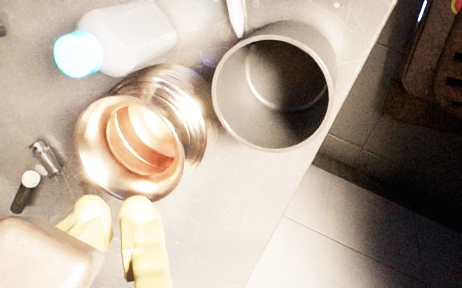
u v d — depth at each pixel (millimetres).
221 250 456
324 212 1057
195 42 373
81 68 272
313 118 324
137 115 408
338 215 1067
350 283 870
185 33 372
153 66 360
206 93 356
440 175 1259
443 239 1145
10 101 456
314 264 881
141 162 392
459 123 1059
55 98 438
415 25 1012
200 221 449
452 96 933
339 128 1288
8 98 455
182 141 330
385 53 1168
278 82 359
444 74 940
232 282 470
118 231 487
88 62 269
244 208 427
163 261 207
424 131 1222
